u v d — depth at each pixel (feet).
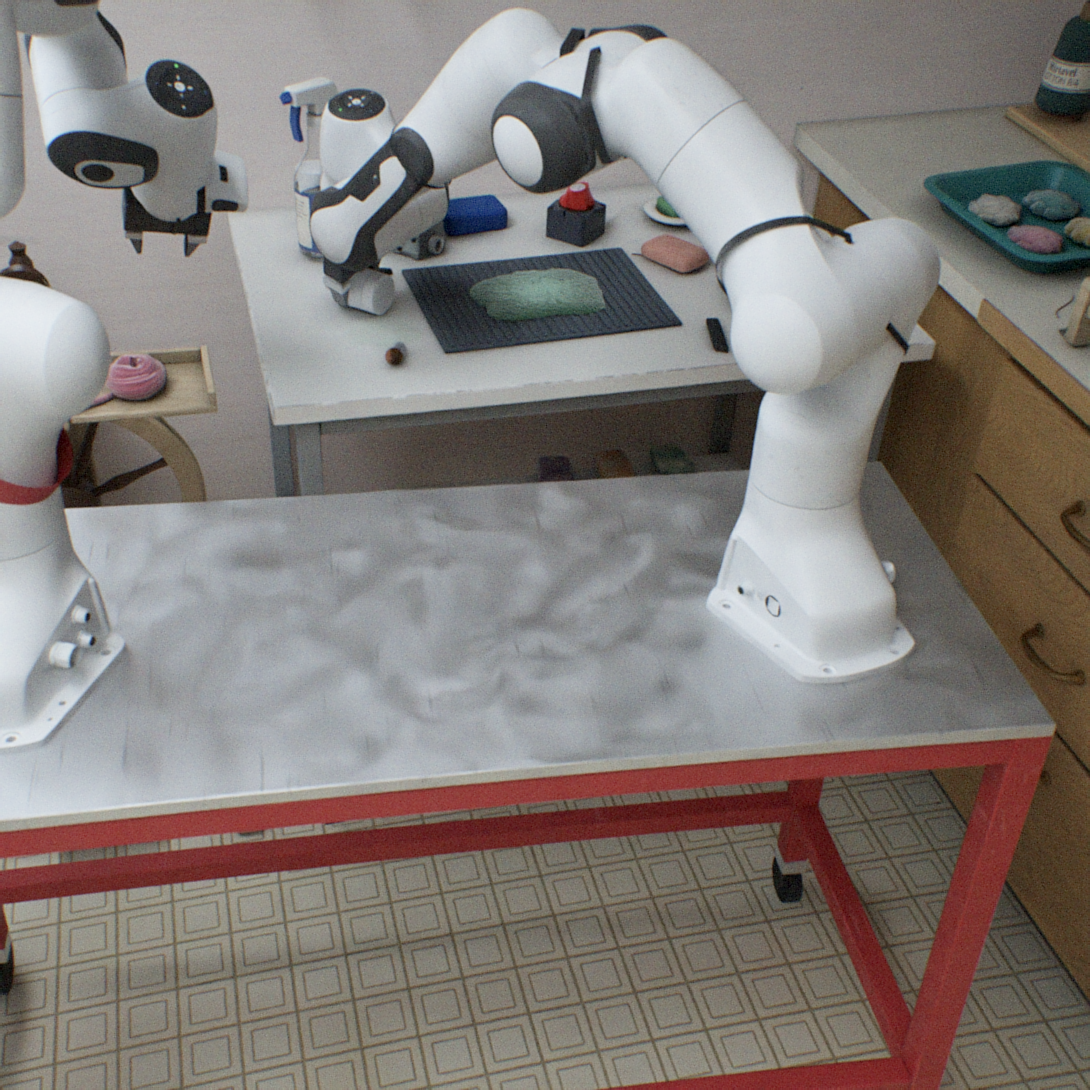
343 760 4.321
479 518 5.356
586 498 5.489
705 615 4.941
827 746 4.477
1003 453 6.457
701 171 4.314
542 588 5.029
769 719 4.535
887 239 4.375
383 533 5.257
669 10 7.328
